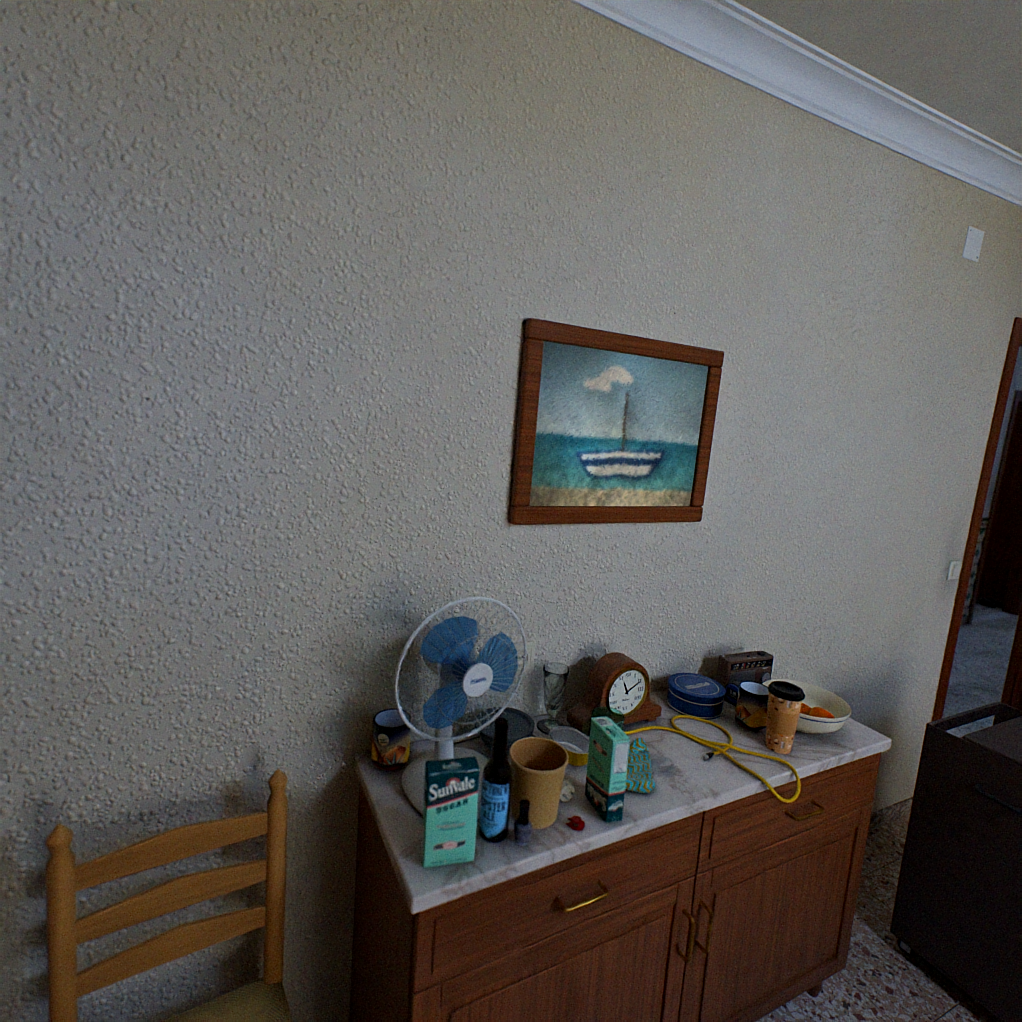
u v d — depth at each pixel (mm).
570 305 1372
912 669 2397
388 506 1252
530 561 1446
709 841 1291
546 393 1365
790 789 1401
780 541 1878
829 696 1633
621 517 1521
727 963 1403
